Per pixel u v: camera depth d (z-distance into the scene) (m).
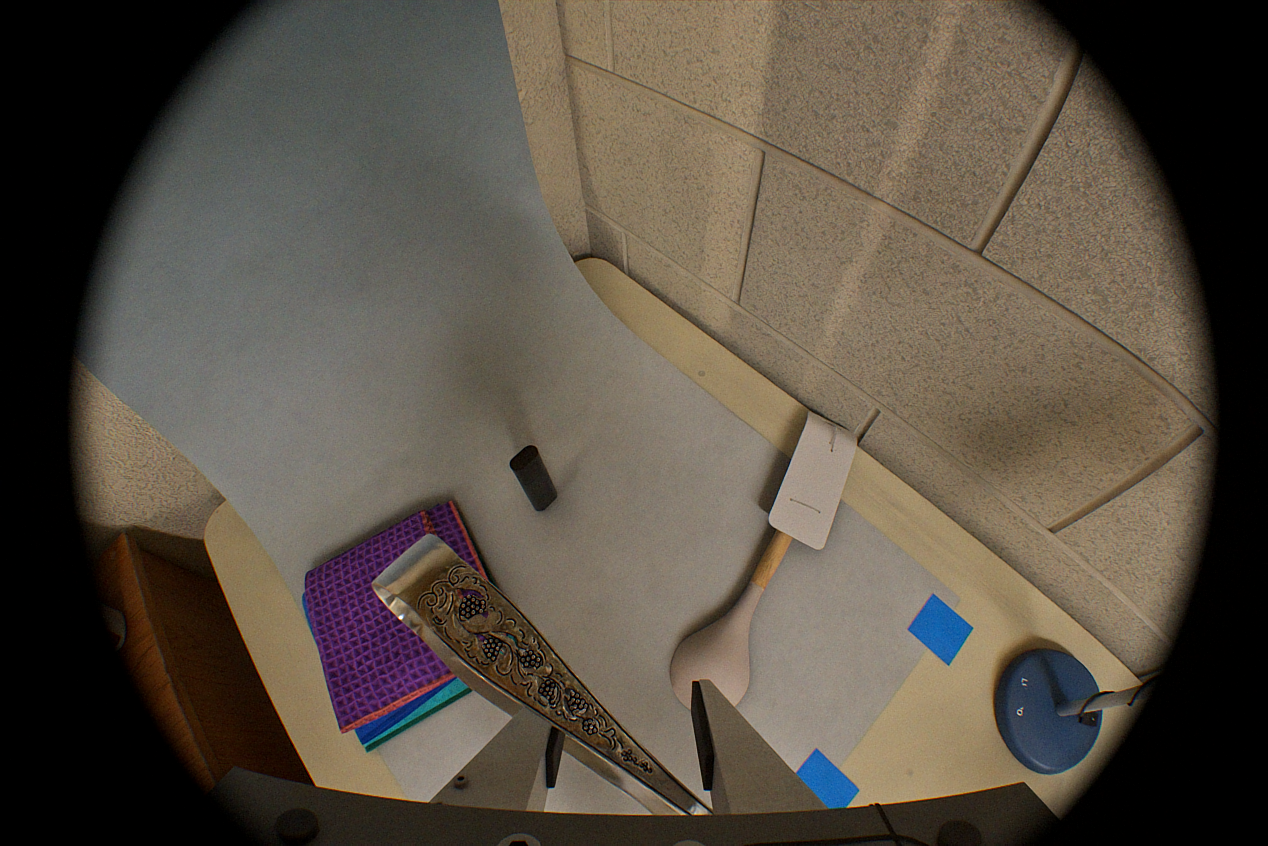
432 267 0.568
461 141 0.504
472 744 0.420
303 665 0.456
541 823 0.062
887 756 0.404
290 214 0.427
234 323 0.447
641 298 0.698
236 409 0.487
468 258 0.590
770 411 0.594
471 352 0.611
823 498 0.514
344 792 0.064
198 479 0.540
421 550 0.131
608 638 0.467
